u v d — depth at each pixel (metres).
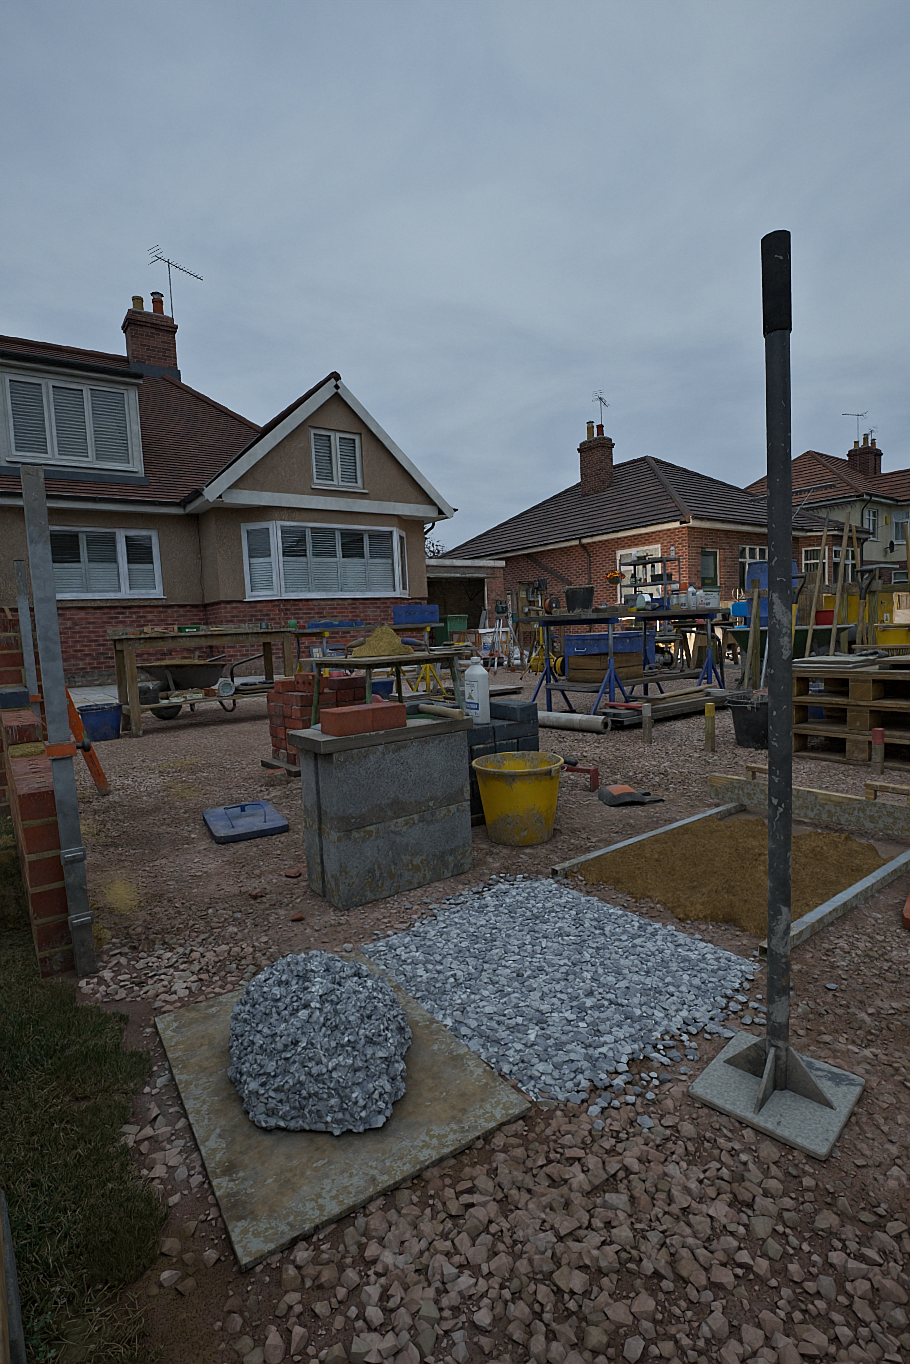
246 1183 0.861
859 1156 0.870
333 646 11.903
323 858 1.835
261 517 11.161
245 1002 1.132
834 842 1.951
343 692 3.562
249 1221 0.803
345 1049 0.985
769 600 0.925
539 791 2.155
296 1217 0.807
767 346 0.889
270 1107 0.950
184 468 12.158
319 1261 0.762
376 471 12.186
